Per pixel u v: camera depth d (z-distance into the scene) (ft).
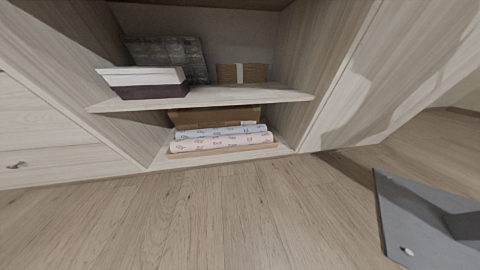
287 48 1.810
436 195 1.730
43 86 0.851
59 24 0.996
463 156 2.466
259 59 2.263
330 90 1.250
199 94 1.492
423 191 1.782
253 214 1.554
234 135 2.019
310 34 1.344
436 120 3.905
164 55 1.636
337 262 1.186
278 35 2.001
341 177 2.035
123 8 1.561
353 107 1.488
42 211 1.589
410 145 2.782
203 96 1.412
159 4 1.597
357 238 1.344
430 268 1.128
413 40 1.009
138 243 1.311
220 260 1.199
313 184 1.923
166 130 2.464
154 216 1.536
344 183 1.937
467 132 3.267
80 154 1.314
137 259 1.206
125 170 1.653
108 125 1.274
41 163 1.315
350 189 1.848
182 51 1.633
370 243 1.307
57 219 1.510
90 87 1.157
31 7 0.854
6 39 0.729
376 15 0.840
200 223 1.470
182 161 1.879
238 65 1.931
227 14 1.758
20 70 0.763
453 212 1.538
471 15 0.942
